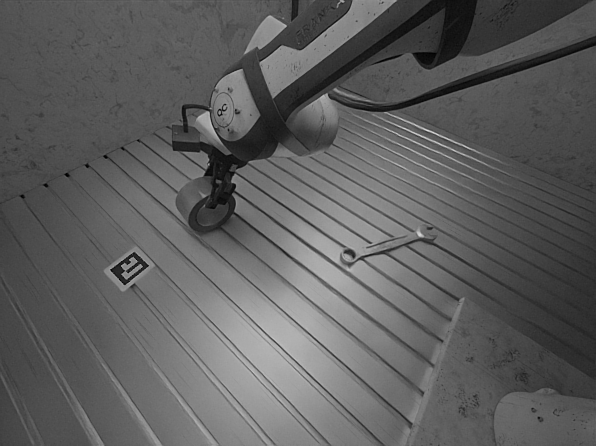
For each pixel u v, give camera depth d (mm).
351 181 703
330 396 401
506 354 427
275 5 873
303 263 528
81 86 575
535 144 739
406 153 781
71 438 345
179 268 505
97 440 354
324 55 188
